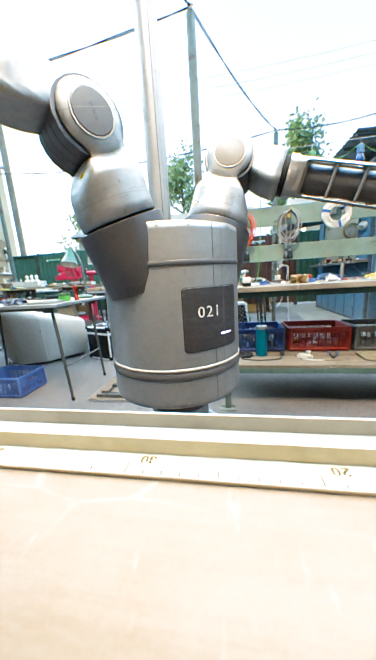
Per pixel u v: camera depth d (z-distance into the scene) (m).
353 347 1.716
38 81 0.400
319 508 0.112
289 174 0.631
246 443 0.137
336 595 0.082
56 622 0.079
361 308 3.920
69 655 0.072
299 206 1.823
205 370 0.574
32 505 0.123
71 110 0.418
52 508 0.120
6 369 2.293
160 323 0.536
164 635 0.075
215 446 0.141
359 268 3.951
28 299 2.130
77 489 0.131
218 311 0.564
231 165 0.636
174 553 0.097
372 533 0.100
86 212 0.483
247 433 0.163
